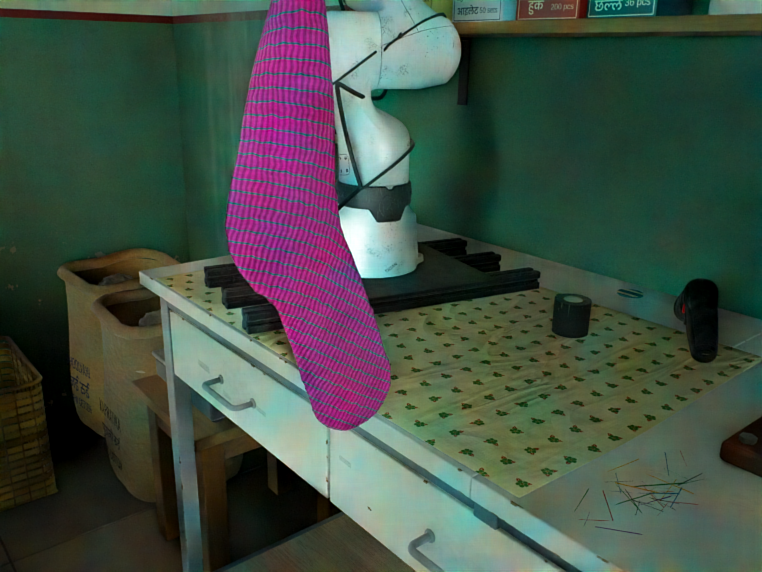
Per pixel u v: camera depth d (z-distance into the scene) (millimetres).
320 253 600
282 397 963
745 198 1048
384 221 1083
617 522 593
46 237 2328
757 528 589
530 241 1378
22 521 1921
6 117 2166
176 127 2510
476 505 692
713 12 900
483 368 878
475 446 703
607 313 1073
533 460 681
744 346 960
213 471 1571
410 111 1575
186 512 1369
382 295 1021
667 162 1131
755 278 1058
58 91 2239
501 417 760
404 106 1587
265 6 1950
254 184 565
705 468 673
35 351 2400
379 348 668
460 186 1498
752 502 623
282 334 973
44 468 2005
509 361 899
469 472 661
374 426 761
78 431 2376
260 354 938
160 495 1817
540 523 595
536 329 1006
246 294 1064
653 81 1124
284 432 978
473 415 764
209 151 2376
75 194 2351
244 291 1061
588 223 1268
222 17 2143
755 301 1064
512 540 662
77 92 2275
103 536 1867
